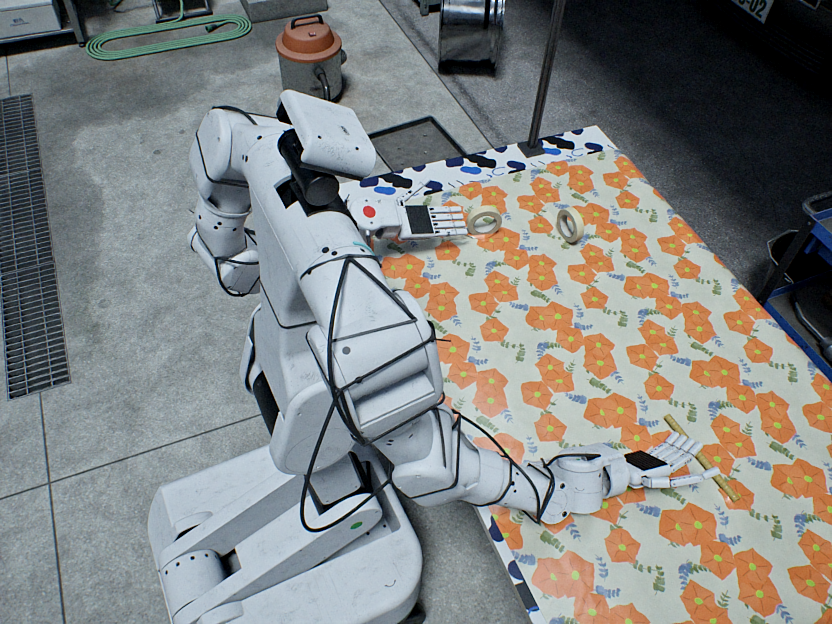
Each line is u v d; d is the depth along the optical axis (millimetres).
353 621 1581
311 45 3188
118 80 3530
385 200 1578
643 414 1460
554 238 1782
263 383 1283
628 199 1888
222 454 2241
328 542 1595
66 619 1907
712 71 3803
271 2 3884
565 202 1871
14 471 2175
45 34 3605
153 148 3200
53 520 2082
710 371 1536
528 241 1771
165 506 1735
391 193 1868
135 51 3686
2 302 2598
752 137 3435
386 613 1618
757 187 3193
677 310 1645
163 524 1741
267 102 3459
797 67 3422
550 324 1603
